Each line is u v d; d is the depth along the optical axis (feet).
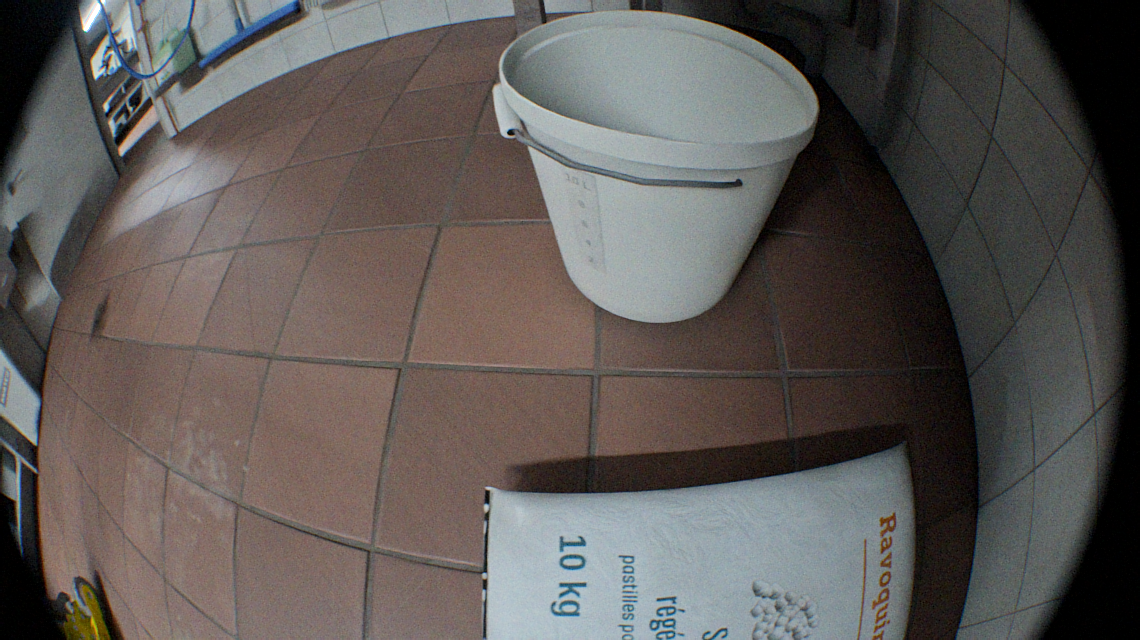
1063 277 0.414
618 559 1.014
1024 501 0.553
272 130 2.865
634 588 0.970
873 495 0.982
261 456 1.470
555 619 0.946
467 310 1.730
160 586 1.058
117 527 1.183
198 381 1.679
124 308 2.117
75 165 2.428
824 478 1.066
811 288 1.650
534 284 1.763
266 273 1.976
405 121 2.505
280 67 3.634
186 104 3.626
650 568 0.993
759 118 1.354
